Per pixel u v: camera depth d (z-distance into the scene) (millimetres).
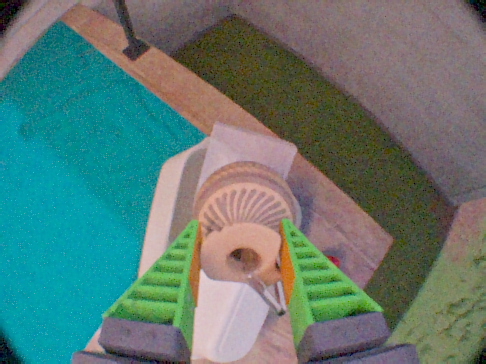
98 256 478
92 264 472
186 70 592
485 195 1179
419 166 1618
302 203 545
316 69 1697
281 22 1519
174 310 89
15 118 521
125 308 90
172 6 1211
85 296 453
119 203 508
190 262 113
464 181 1303
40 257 456
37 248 460
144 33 1234
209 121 566
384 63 1223
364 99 1576
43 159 508
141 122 550
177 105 569
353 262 527
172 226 457
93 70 573
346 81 1573
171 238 454
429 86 1088
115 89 565
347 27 1209
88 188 507
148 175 527
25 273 439
